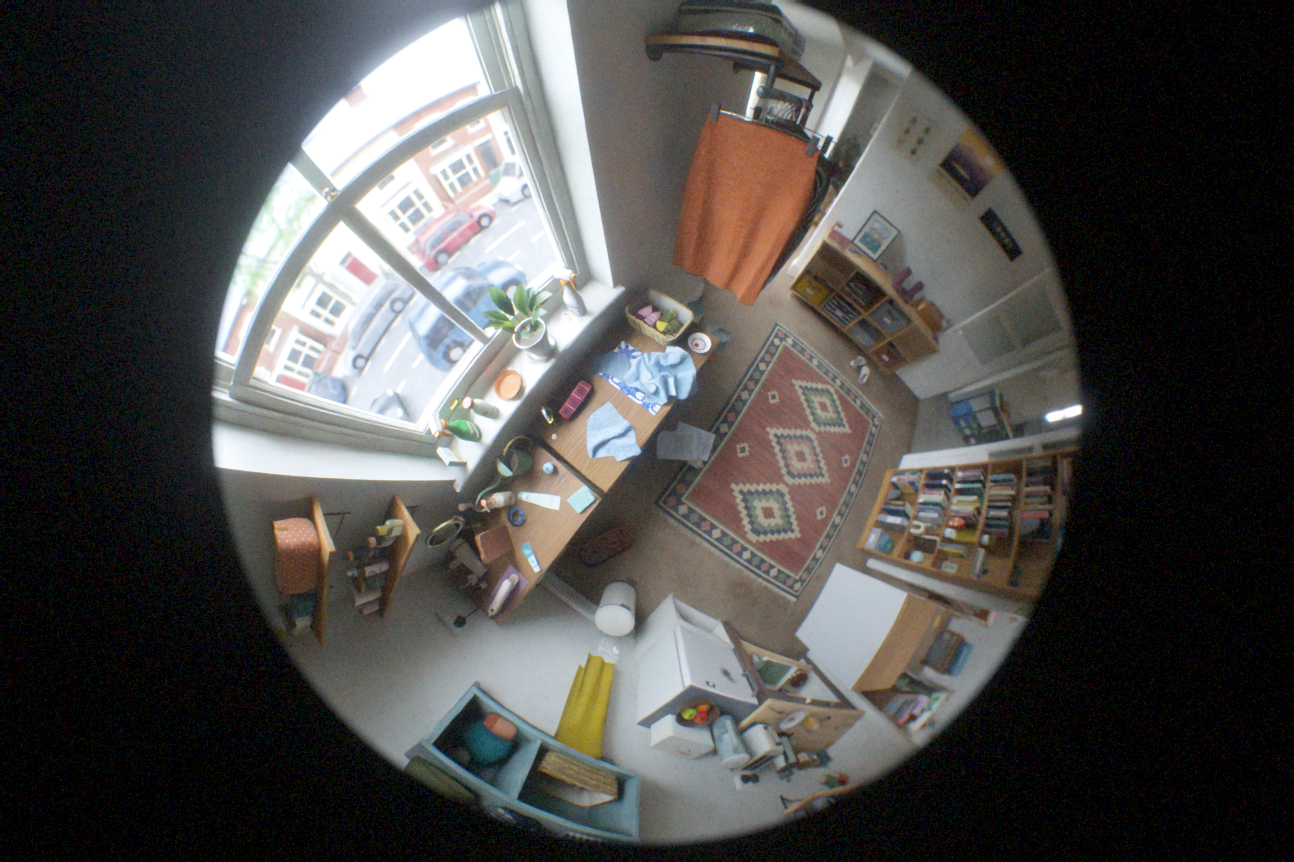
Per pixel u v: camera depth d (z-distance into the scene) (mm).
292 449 148
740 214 539
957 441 1612
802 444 1654
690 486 1592
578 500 855
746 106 465
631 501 1572
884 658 527
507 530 824
